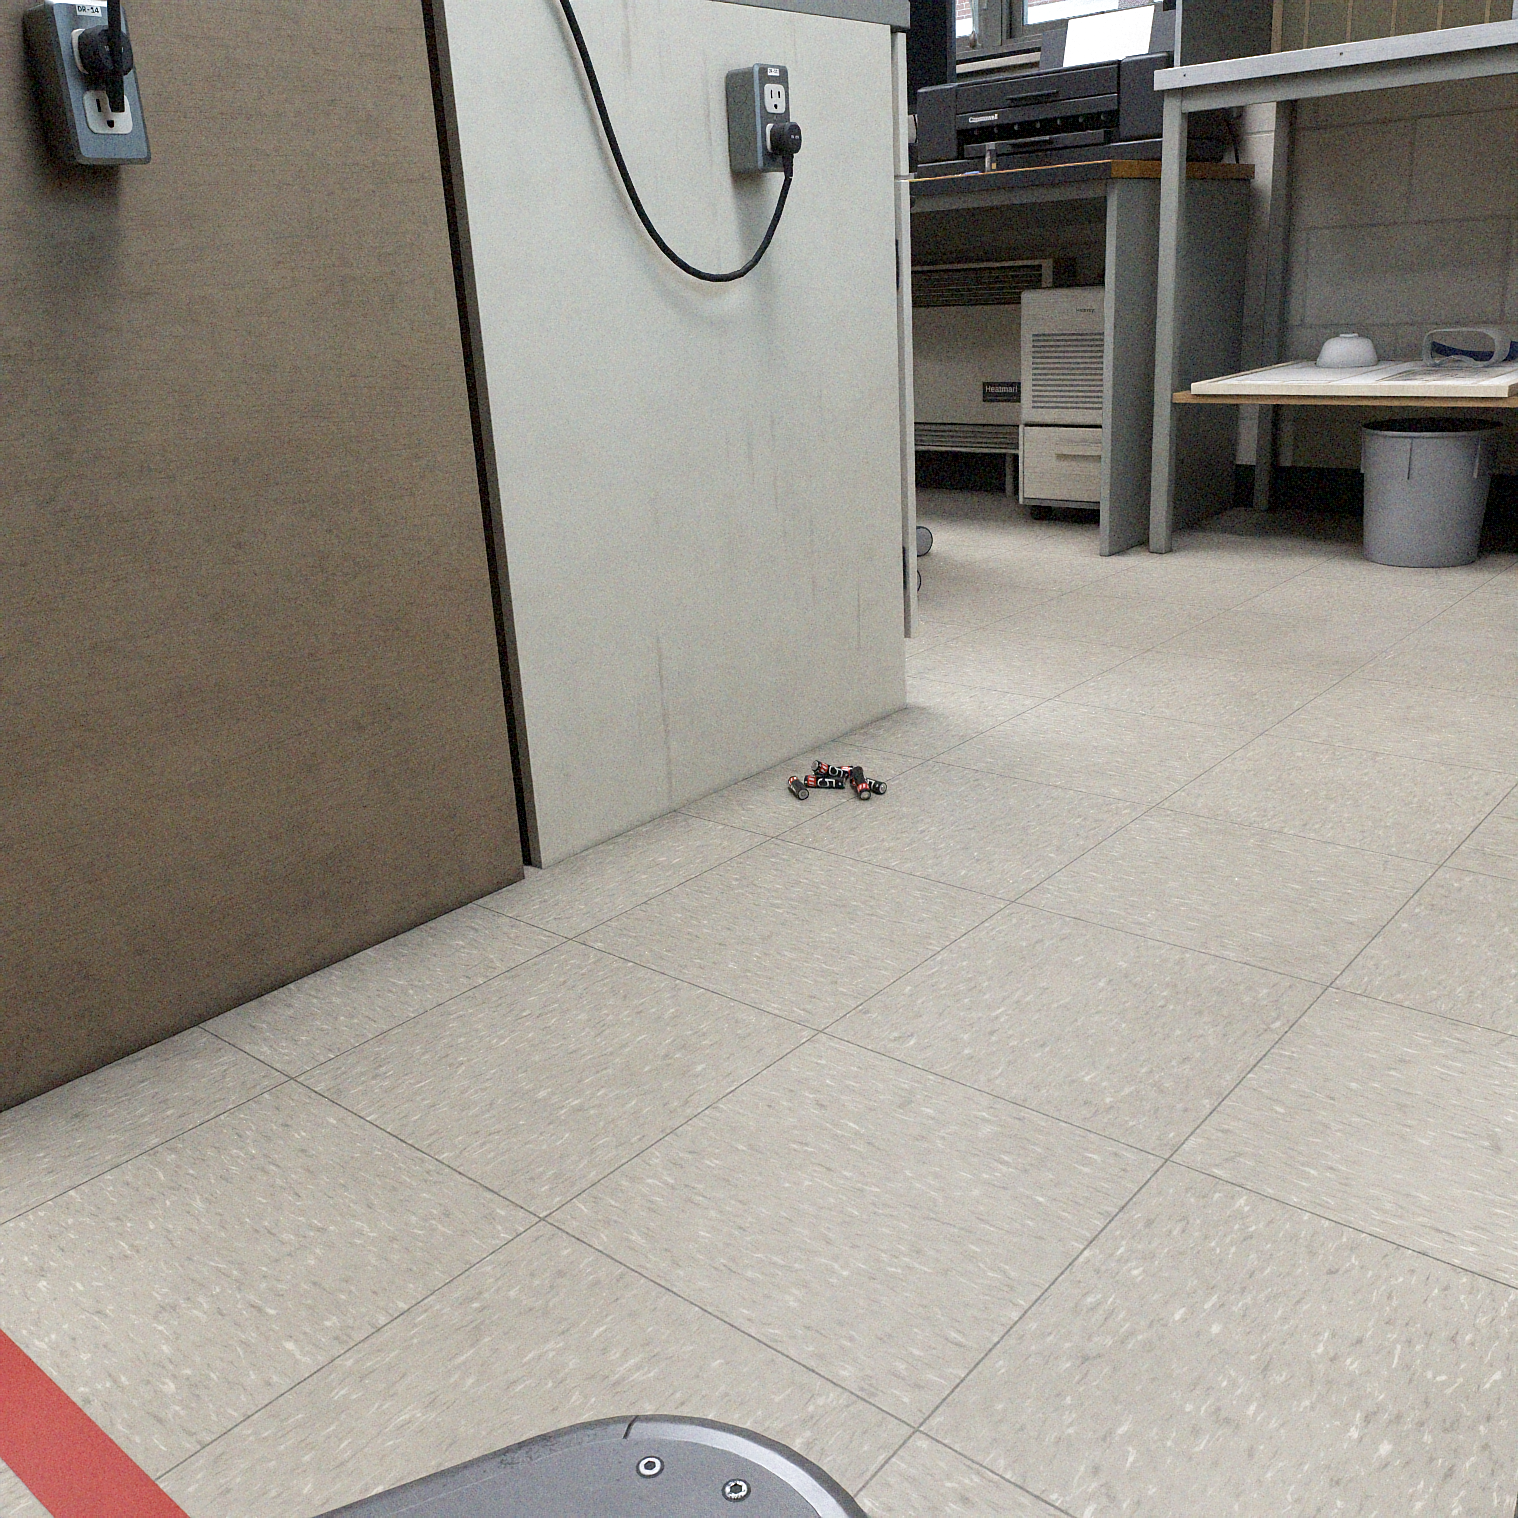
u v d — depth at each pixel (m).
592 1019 1.224
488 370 1.374
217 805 1.232
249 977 1.285
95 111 1.016
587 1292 0.895
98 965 1.175
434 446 1.338
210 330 1.155
